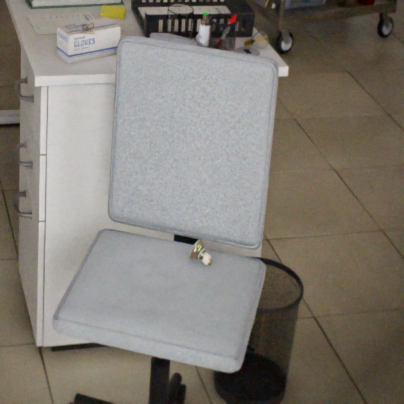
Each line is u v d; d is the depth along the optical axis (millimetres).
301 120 4955
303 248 4005
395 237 4110
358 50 5743
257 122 2855
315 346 3495
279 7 5731
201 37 3298
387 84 5372
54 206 3214
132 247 2928
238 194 2913
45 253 3256
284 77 5373
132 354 3405
